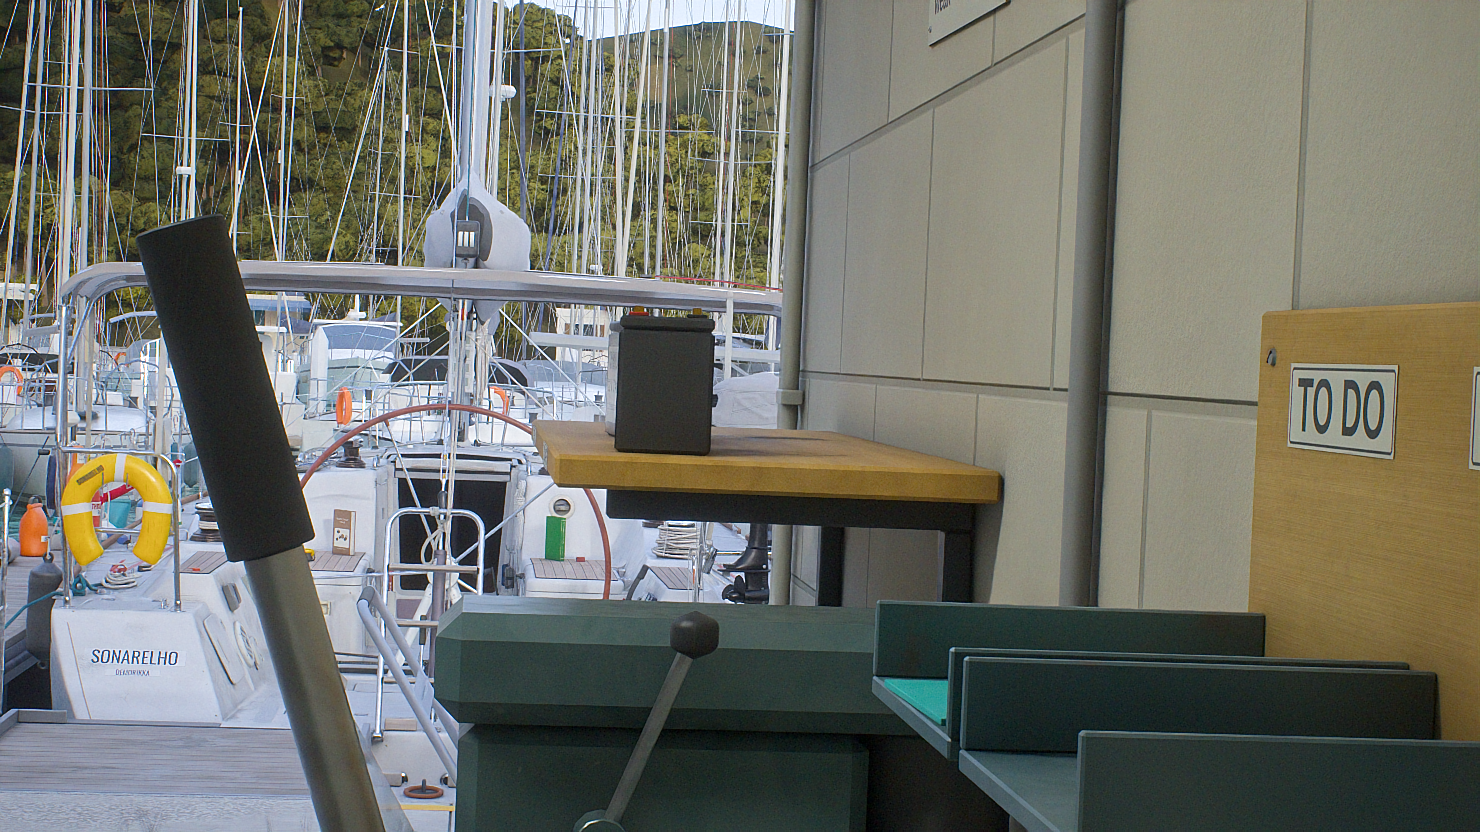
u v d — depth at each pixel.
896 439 2.062
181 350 0.851
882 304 2.164
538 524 13.427
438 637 1.421
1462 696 0.834
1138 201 1.323
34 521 16.994
